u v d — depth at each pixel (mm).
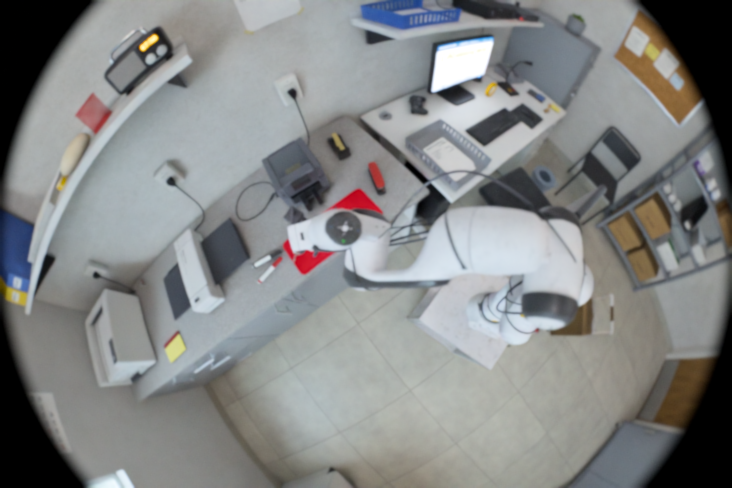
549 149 1855
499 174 1791
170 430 774
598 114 1097
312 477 1101
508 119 1060
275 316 1047
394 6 608
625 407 904
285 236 886
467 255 317
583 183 1688
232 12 377
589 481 579
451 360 1386
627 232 1201
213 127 703
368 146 991
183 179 743
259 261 846
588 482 578
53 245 351
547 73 1035
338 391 1384
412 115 1118
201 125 659
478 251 302
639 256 1134
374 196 906
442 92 1158
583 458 845
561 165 1783
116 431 426
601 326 1265
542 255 259
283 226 901
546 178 1549
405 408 1309
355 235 432
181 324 805
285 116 892
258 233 903
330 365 1446
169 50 287
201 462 773
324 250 522
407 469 1137
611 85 797
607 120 1045
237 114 732
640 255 1119
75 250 478
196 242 841
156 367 742
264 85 701
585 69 805
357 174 946
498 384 1284
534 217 265
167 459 586
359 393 1370
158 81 278
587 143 1391
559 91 1057
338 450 1231
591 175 1233
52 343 318
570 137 1538
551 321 258
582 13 536
